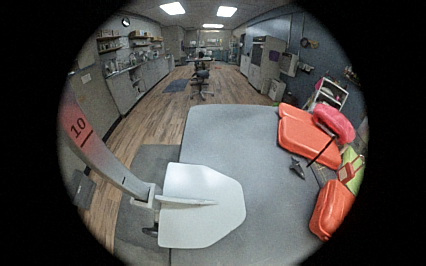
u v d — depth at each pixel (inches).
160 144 52.81
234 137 8.95
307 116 10.32
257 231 3.97
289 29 53.61
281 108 11.40
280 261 2.32
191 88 108.29
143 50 102.79
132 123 65.90
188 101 86.34
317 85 34.34
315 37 33.35
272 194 5.45
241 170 6.79
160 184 37.55
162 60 126.87
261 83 98.09
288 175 6.27
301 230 3.37
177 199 4.63
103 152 2.06
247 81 134.00
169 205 4.84
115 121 62.35
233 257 3.02
